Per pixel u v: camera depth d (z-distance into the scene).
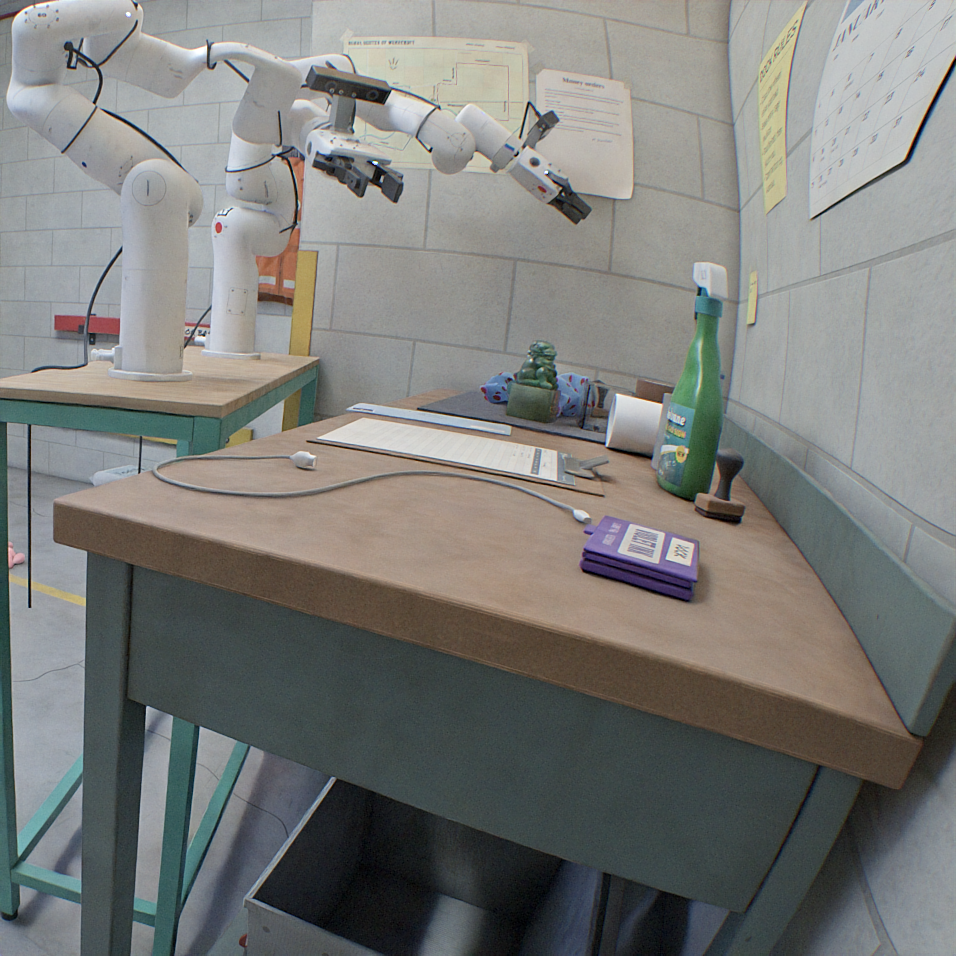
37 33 0.890
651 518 0.599
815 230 0.542
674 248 1.178
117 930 0.704
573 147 1.229
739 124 0.911
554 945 0.742
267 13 2.865
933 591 0.248
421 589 0.408
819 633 0.365
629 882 1.069
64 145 0.976
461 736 0.440
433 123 1.168
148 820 1.590
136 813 0.669
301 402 1.727
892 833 0.263
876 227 0.380
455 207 1.424
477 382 1.517
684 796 0.362
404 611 0.415
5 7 3.614
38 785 1.689
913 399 0.322
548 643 0.370
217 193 3.317
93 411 0.904
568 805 0.408
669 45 0.985
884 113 0.374
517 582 0.424
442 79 1.333
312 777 1.751
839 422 0.505
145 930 1.296
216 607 0.521
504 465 0.737
